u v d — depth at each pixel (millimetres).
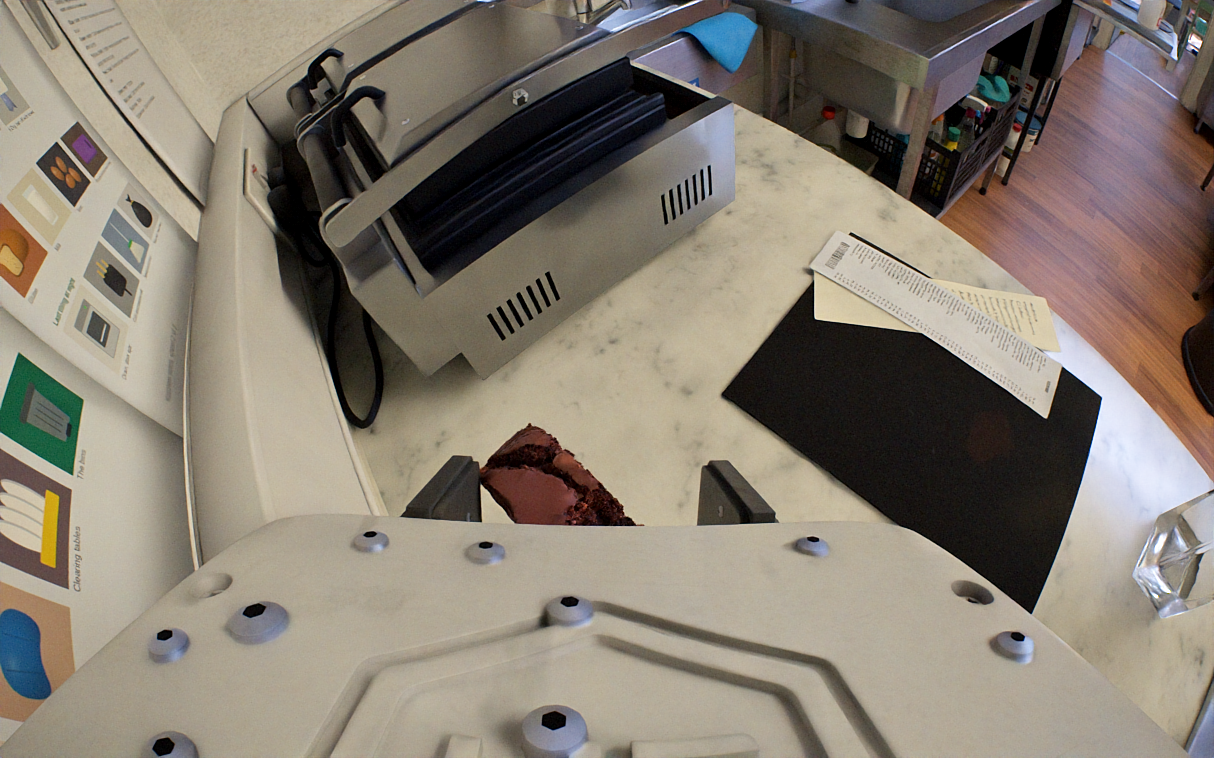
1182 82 1858
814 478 321
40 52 125
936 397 325
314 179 329
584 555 51
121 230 194
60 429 103
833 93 1006
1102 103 1778
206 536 158
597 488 122
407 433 407
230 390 199
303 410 258
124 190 209
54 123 139
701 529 59
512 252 330
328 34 588
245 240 304
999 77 1123
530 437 134
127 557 111
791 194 466
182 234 273
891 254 400
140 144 256
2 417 75
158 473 152
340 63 440
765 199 469
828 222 438
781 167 491
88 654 72
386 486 384
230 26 475
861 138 1339
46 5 126
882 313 371
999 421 301
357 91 318
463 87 300
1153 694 155
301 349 311
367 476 389
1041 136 1685
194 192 322
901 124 902
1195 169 1380
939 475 295
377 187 286
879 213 433
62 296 127
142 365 174
